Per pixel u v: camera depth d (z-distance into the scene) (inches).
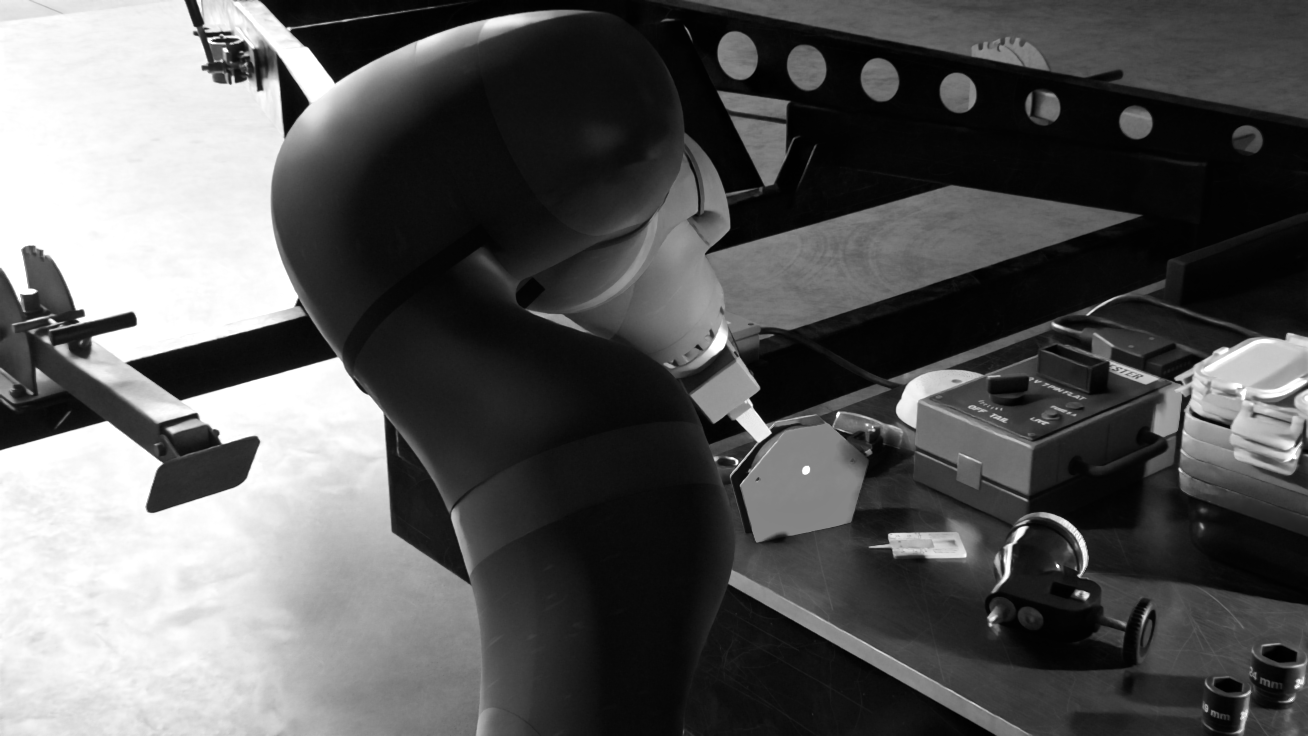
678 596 33.03
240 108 206.21
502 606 33.53
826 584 60.59
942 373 73.82
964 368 77.96
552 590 32.82
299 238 36.43
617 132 35.77
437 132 35.38
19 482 118.76
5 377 90.76
